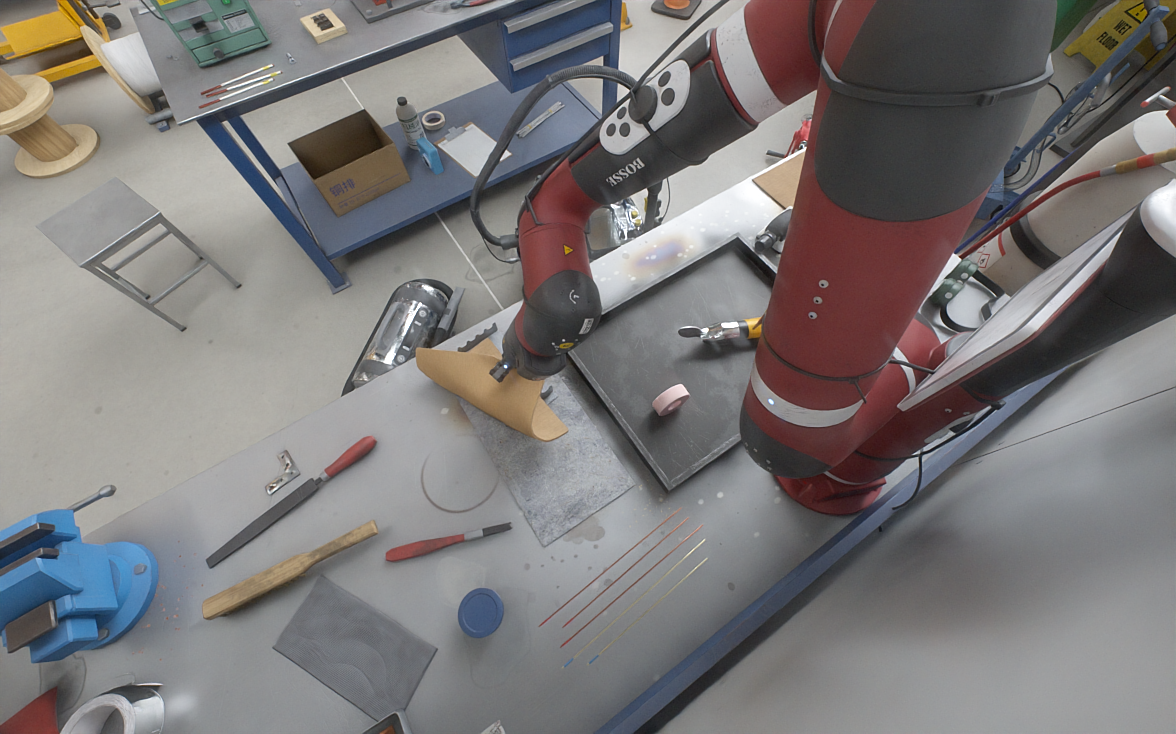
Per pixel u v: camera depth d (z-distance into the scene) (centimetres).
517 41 169.4
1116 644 27.8
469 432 89.8
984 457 79.7
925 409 56.5
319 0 156.6
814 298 33.3
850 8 25.1
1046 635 32.3
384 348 163.9
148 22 152.1
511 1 155.1
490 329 96.9
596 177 50.1
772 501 83.5
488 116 231.4
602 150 48.0
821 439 46.2
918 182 25.3
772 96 38.8
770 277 104.0
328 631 75.2
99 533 82.4
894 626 47.6
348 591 77.9
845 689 43.1
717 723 54.9
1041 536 44.4
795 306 35.3
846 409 42.0
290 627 75.4
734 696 58.7
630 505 83.5
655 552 80.0
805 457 49.4
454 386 89.1
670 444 88.1
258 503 84.4
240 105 138.5
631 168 47.7
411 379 94.9
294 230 176.5
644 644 74.1
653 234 110.8
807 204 30.0
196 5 142.5
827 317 33.8
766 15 35.7
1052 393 87.7
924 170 24.8
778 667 57.7
